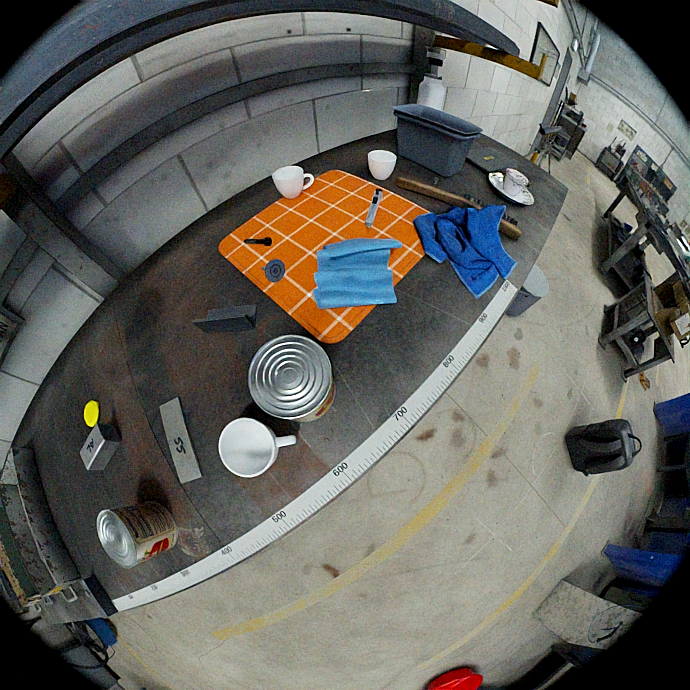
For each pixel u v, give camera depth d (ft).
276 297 1.152
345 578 2.576
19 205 0.416
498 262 1.084
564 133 6.386
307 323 1.086
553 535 2.256
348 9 0.483
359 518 3.005
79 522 0.675
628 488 2.000
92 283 1.171
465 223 1.186
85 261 1.033
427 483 3.130
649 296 2.130
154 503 0.767
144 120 0.848
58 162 0.574
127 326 1.182
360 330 1.065
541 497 2.672
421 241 1.243
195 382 1.018
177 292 1.238
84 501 0.744
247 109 1.287
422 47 1.216
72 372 1.090
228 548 0.713
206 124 1.186
